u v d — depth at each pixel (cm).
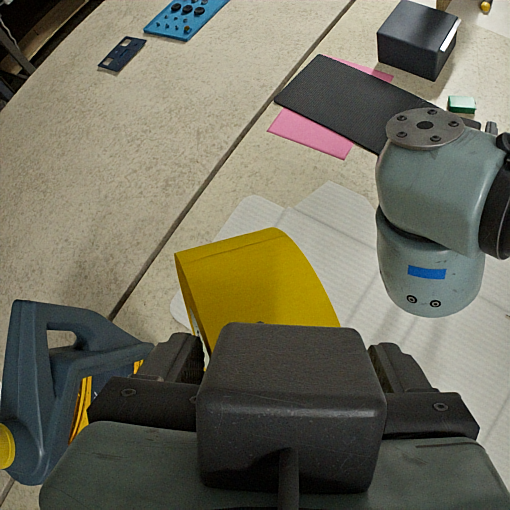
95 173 77.1
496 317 52.6
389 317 56.2
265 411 6.8
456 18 62.9
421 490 7.2
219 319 16.3
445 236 24.7
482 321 52.9
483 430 48.0
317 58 74.4
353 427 6.8
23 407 37.5
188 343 15.7
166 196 71.3
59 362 42.5
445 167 23.3
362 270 59.3
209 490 7.3
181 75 81.1
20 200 80.0
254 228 65.2
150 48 86.9
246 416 6.9
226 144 72.2
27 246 75.2
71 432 40.3
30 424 37.0
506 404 48.3
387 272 31.6
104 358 47.9
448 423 9.5
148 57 85.9
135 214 71.5
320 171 66.4
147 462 8.0
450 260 27.7
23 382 37.9
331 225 62.6
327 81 71.9
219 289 17.2
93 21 98.1
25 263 73.9
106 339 50.8
